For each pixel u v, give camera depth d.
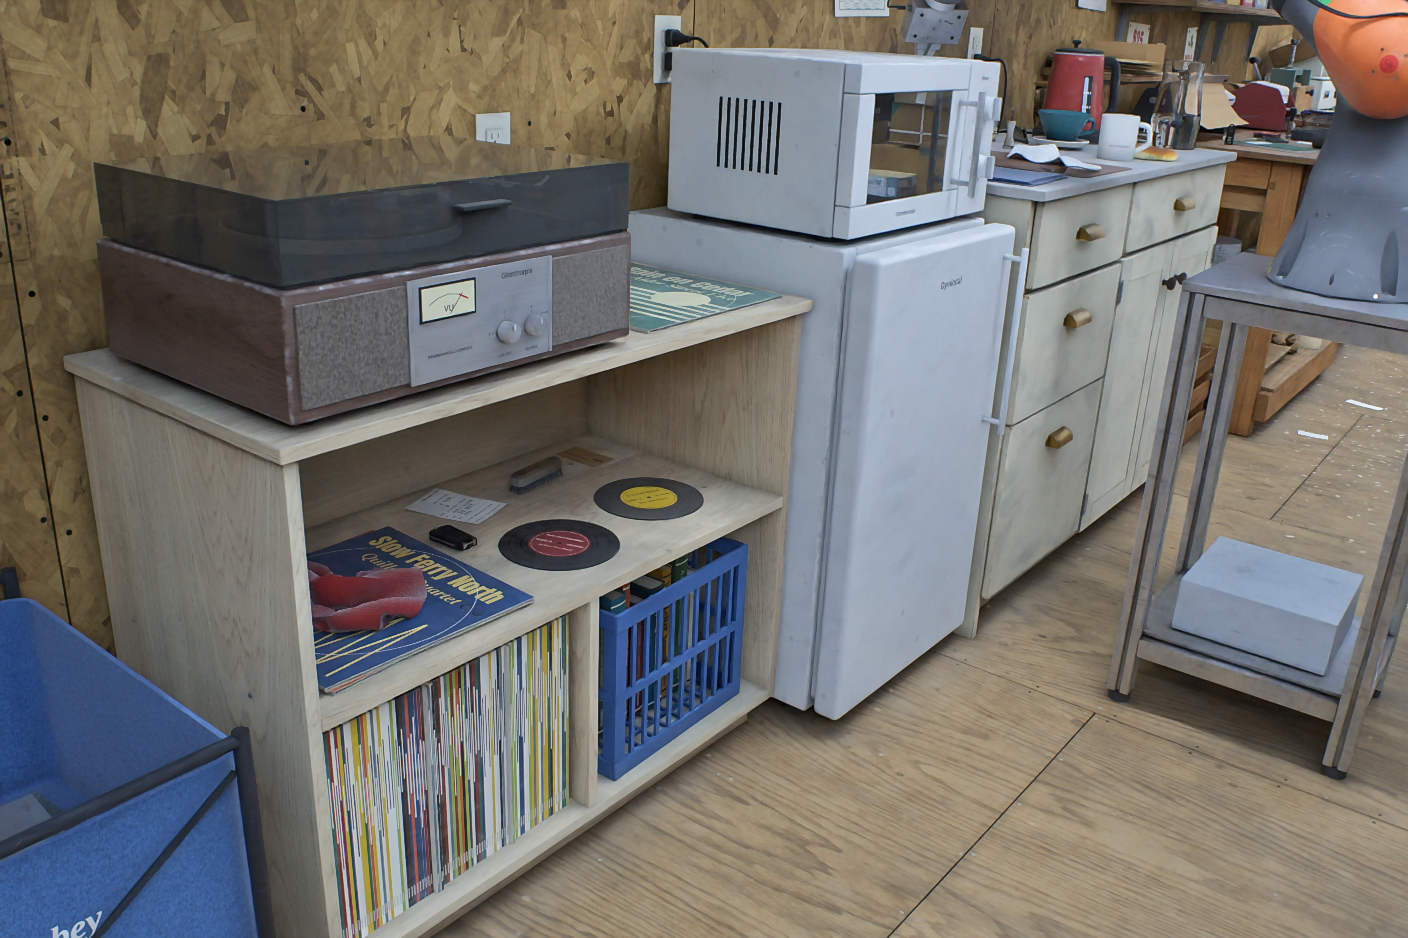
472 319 1.321
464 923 1.624
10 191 1.316
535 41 1.867
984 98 1.941
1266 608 2.078
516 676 1.588
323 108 1.604
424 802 1.509
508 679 1.570
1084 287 2.386
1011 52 3.166
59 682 1.386
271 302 1.141
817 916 1.669
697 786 1.938
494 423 1.999
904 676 2.288
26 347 1.375
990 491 2.319
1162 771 2.027
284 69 1.544
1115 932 1.659
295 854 1.386
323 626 1.441
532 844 1.667
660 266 2.030
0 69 1.275
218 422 1.216
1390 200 1.849
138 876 1.071
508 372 1.418
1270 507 3.179
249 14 1.486
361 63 1.632
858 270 1.793
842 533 1.939
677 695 2.046
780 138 1.829
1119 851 1.825
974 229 2.059
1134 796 1.958
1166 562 2.823
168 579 1.403
